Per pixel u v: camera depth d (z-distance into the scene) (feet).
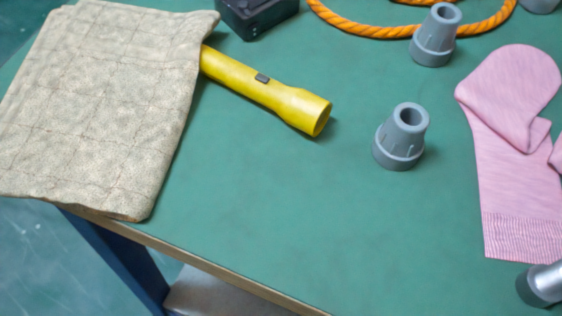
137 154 1.306
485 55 1.651
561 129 1.493
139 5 1.696
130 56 1.497
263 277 1.191
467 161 1.410
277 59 1.590
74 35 1.533
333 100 1.509
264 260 1.215
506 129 1.413
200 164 1.357
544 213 1.318
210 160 1.366
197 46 1.450
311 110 1.339
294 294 1.173
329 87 1.537
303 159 1.384
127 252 2.334
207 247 1.226
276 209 1.294
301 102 1.351
